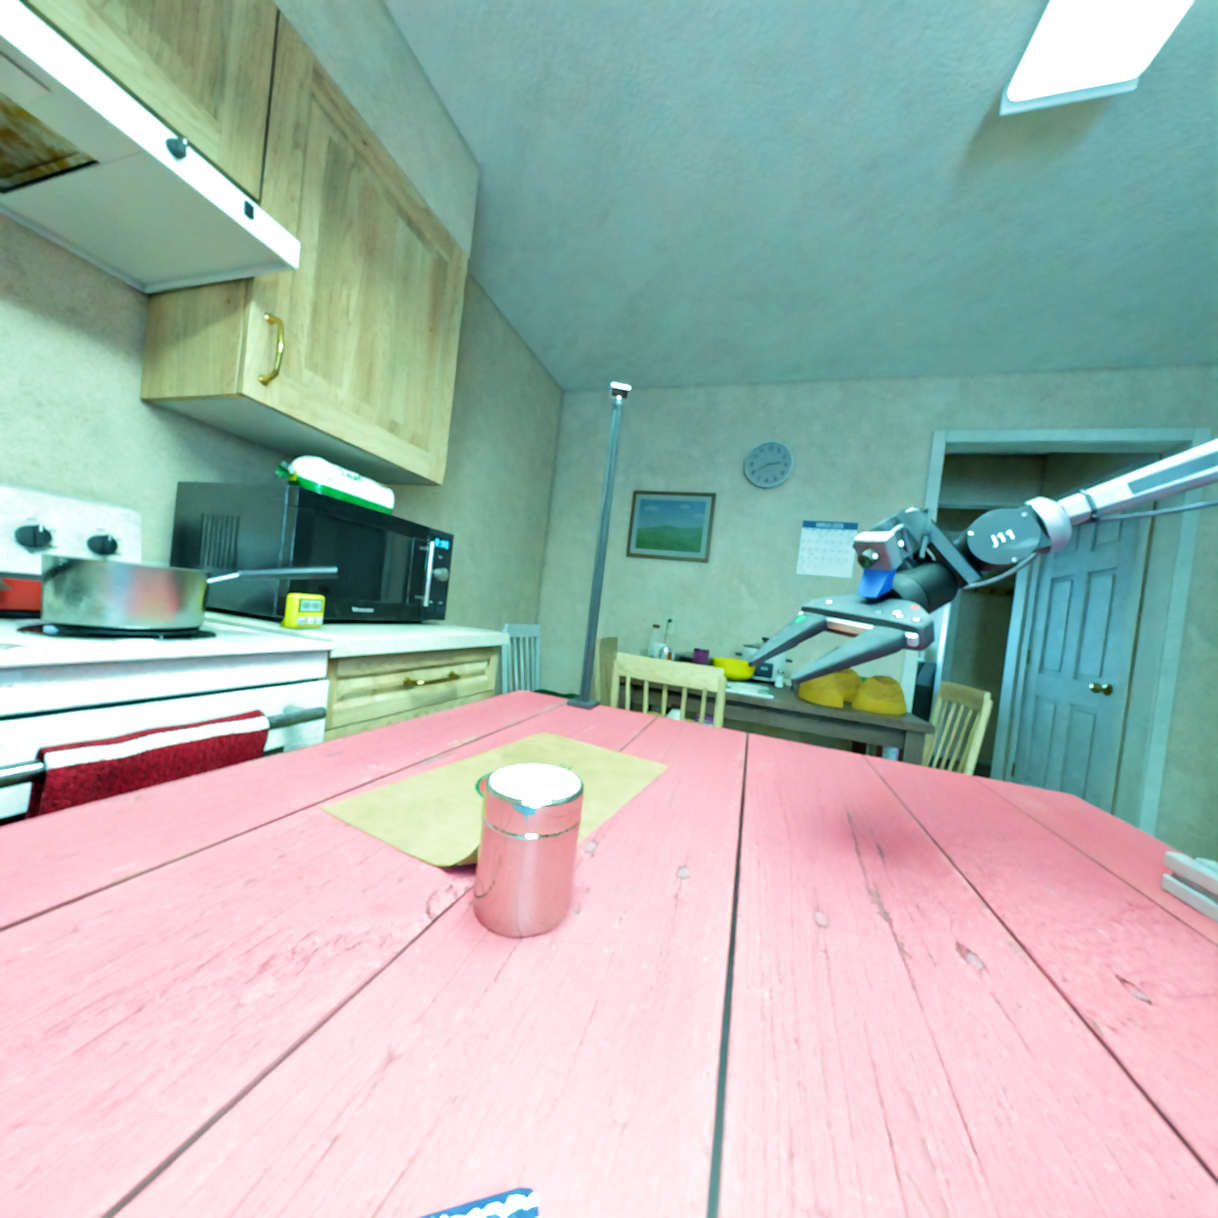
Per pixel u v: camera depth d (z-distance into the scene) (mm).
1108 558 2374
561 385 2844
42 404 850
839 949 321
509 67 1174
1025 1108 223
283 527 908
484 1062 215
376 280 1138
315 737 777
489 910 299
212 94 790
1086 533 2556
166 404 994
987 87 1100
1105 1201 188
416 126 1200
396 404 1243
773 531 2494
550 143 1356
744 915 347
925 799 660
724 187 1429
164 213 750
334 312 1042
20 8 512
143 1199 156
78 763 447
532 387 2538
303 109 927
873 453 2351
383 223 1138
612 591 2773
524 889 295
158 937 264
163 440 1025
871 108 1171
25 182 794
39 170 697
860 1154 195
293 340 967
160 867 324
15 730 452
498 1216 159
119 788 485
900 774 772
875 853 473
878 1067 236
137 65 693
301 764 527
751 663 433
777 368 2384
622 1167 181
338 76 989
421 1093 199
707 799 565
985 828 577
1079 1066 250
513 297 2068
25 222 799
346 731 880
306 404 1004
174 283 927
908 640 392
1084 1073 246
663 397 2696
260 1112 185
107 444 939
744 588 2536
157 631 630
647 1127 196
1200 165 1213
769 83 1143
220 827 382
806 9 1000
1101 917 402
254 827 388
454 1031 228
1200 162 1206
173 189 699
